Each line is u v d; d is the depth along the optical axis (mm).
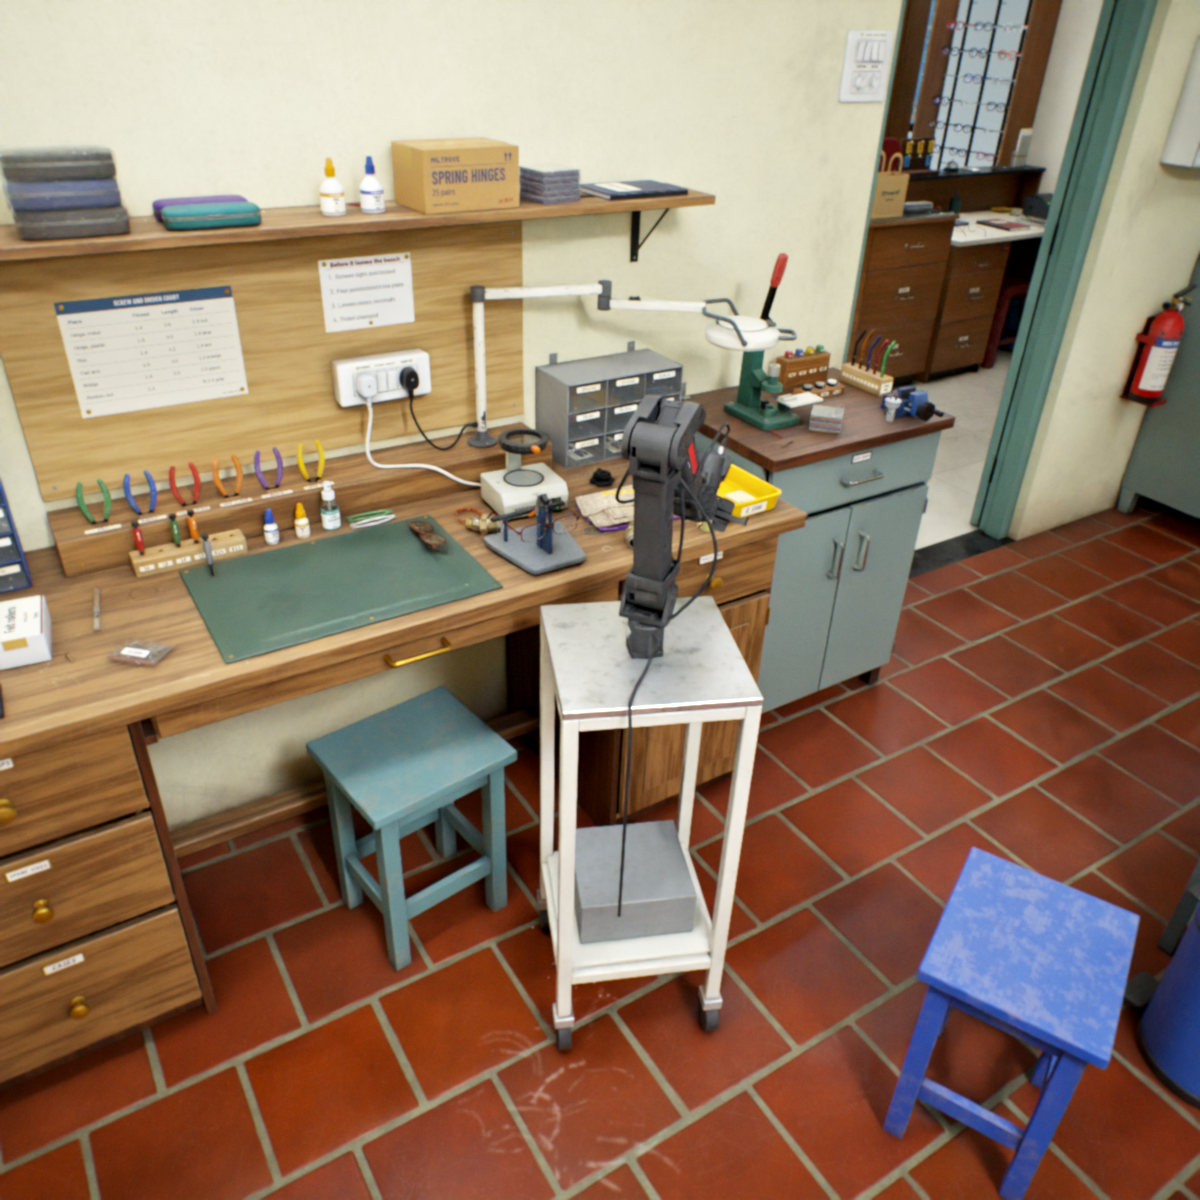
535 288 2059
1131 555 3722
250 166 1768
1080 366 3484
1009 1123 1620
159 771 2237
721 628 1679
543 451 2218
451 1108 1776
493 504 2055
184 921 1784
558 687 1519
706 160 2272
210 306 1826
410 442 2196
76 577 1784
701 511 1481
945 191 5568
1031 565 3627
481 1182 1666
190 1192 1637
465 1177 1673
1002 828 2439
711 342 2116
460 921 2138
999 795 2543
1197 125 3062
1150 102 3027
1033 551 3724
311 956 2047
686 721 1513
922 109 6215
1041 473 3671
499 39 1899
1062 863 2344
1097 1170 1718
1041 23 5491
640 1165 1700
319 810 2415
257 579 1789
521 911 2167
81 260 1682
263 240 1660
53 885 1582
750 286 2513
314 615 1692
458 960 2053
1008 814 2483
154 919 1721
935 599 3392
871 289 4811
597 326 2320
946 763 2648
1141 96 3002
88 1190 1635
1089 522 3958
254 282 1849
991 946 1571
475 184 1831
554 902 1911
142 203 1704
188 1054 1849
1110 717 2845
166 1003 1824
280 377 1958
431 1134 1734
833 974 2051
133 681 1522
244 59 1687
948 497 4119
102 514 1845
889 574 2680
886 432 2376
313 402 2018
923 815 2470
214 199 1680
